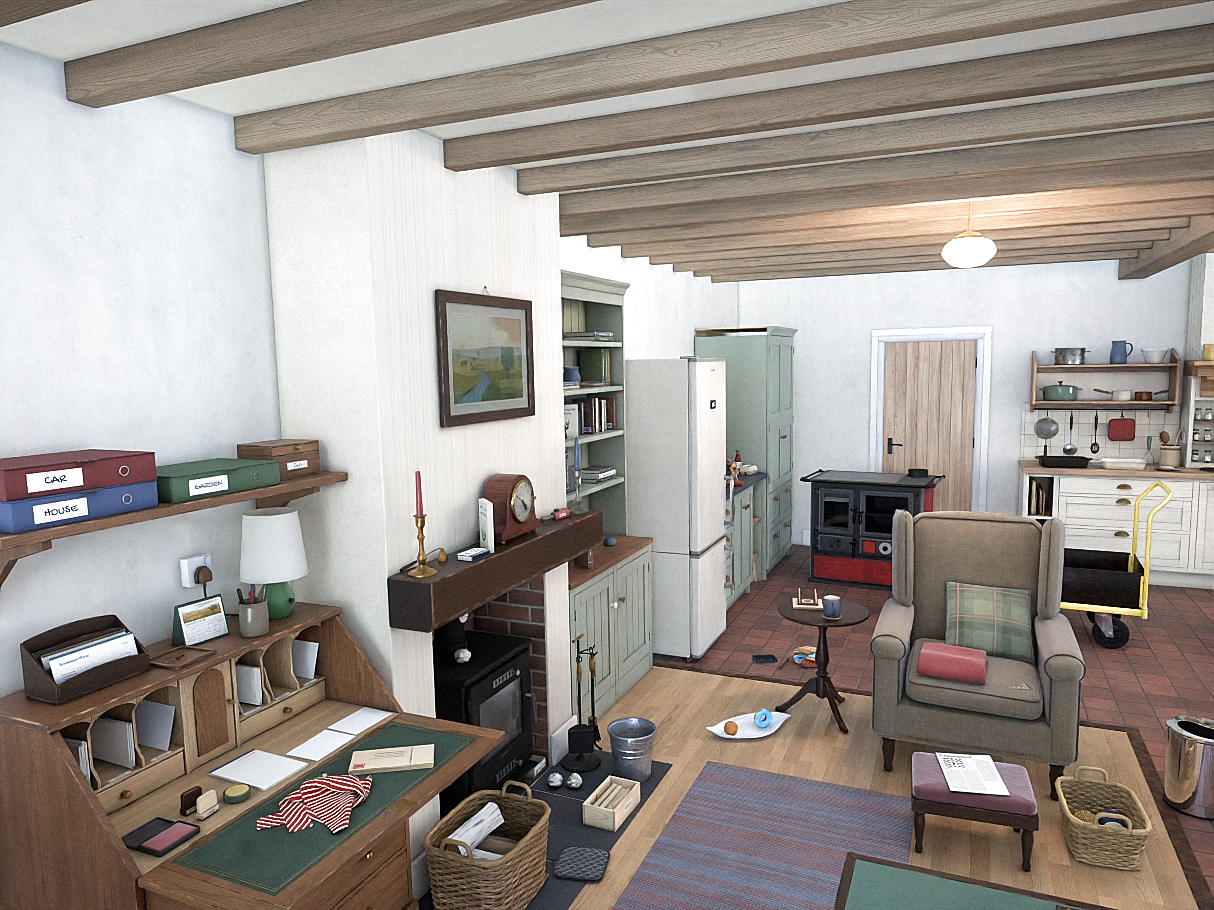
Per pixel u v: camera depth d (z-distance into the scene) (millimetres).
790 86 2375
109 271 2209
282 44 1794
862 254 5769
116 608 2256
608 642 4356
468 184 3015
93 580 2194
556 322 3686
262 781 2151
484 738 2392
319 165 2580
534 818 2967
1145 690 4490
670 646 5057
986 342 7266
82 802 1799
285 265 2682
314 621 2539
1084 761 3724
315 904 2258
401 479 2709
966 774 3085
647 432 4957
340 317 2615
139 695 2005
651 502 4999
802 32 1857
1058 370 7060
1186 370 6616
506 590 3006
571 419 4353
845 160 3282
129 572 2288
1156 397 6811
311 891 1716
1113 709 4259
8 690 2006
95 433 2187
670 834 3205
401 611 2639
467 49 2048
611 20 1891
